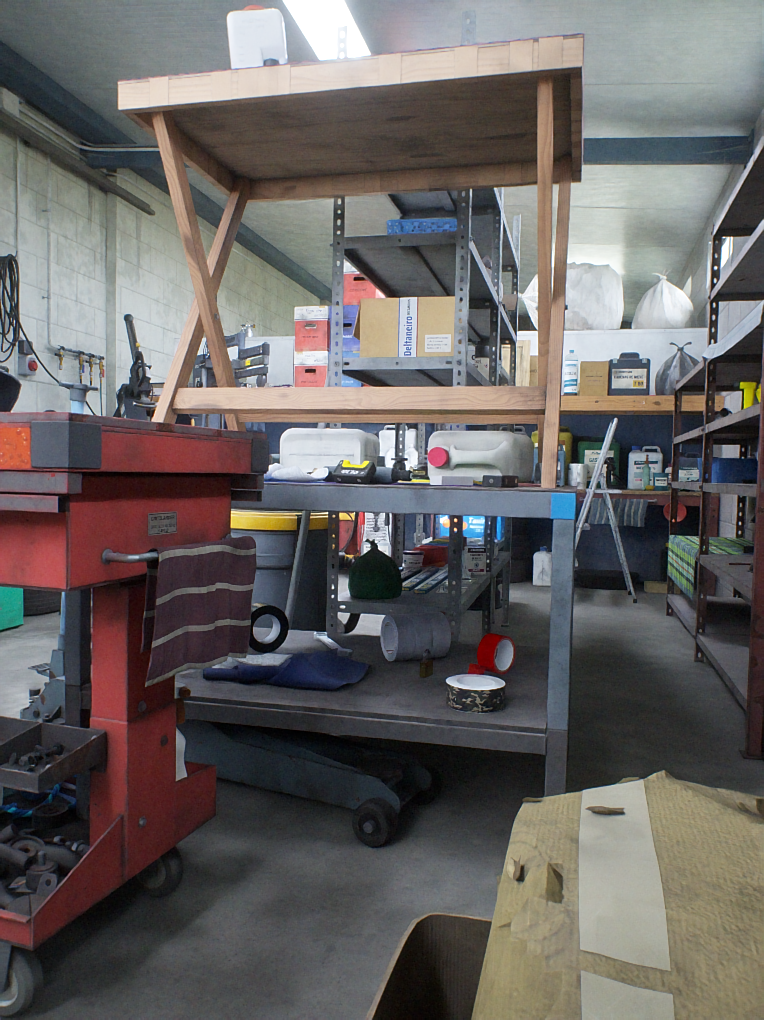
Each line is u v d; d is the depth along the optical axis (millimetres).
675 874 543
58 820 1385
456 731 1552
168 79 1751
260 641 2114
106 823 1217
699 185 5536
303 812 1805
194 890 1462
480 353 3323
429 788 1835
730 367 3681
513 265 3998
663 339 5842
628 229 6656
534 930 503
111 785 1211
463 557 3242
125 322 5603
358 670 1885
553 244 7306
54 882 1150
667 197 5828
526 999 476
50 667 2200
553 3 3566
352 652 2071
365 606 2387
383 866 1565
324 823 1751
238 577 1354
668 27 3664
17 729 1258
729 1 3425
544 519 6098
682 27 3653
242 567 1360
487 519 3186
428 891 1475
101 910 1389
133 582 1195
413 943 888
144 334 6279
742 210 3060
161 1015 1126
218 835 1683
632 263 7679
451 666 1989
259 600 2735
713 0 3429
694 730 2454
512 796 1920
